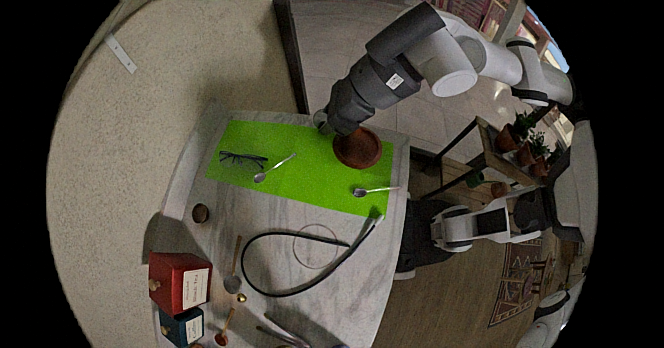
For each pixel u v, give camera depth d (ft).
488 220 1.405
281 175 1.178
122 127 0.459
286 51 2.113
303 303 0.944
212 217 1.127
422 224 3.316
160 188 0.910
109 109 0.307
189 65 0.801
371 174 1.150
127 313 0.408
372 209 1.087
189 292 0.737
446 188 2.871
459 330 2.804
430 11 0.224
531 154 1.220
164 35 0.421
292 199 1.130
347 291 0.955
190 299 0.734
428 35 0.319
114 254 0.453
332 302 0.939
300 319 0.912
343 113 0.820
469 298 3.090
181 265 0.725
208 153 1.287
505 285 2.910
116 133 0.424
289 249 1.046
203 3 0.500
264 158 1.151
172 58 0.614
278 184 1.161
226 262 1.032
